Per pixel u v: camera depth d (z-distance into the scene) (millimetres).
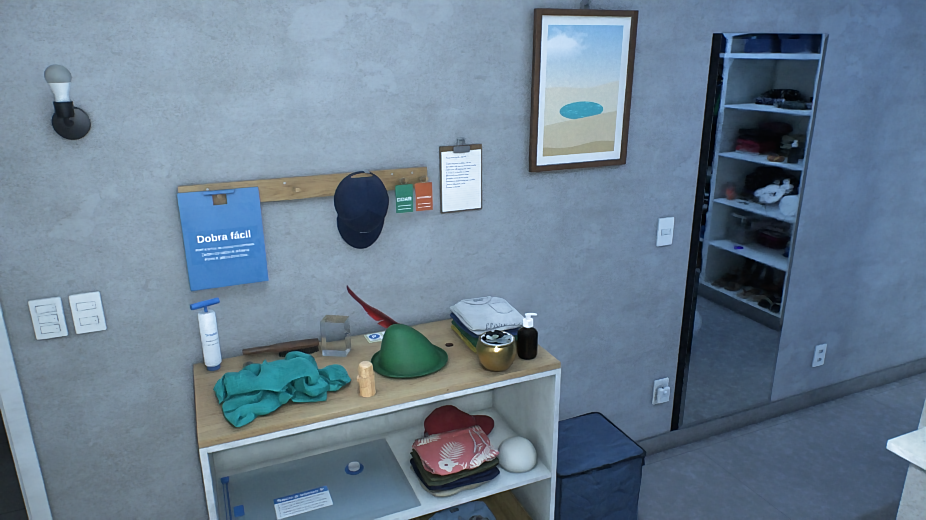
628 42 2351
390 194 2166
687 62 2502
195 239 1926
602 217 2547
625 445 2494
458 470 2038
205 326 1949
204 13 1798
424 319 2354
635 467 2478
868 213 3196
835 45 2790
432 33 2070
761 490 2787
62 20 1673
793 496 2749
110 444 2027
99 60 1730
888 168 3161
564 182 2430
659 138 2551
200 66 1831
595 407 2822
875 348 3545
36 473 1950
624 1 2317
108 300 1906
